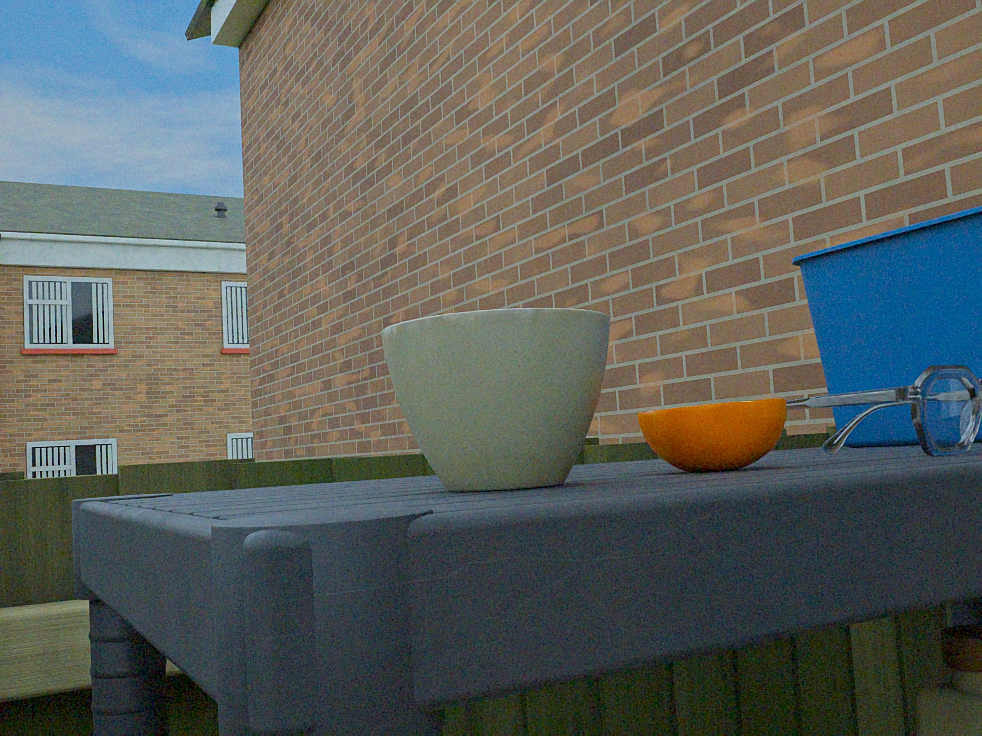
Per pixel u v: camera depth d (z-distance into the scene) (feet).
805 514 1.051
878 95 7.157
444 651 0.827
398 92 15.018
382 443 15.764
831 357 2.690
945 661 1.946
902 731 4.250
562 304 10.990
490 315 1.212
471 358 1.220
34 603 2.625
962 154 6.557
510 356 1.217
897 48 7.002
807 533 1.050
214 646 0.874
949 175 6.648
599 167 10.318
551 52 11.123
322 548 0.781
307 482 3.046
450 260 13.490
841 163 7.473
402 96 14.884
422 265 14.310
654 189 9.505
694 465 1.489
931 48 6.754
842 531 1.076
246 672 0.788
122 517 1.391
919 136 6.854
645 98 9.609
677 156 9.192
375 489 1.642
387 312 15.509
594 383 1.300
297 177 19.576
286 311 20.344
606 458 3.600
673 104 9.232
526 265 11.679
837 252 2.634
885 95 7.103
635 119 9.756
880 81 7.139
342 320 17.349
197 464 2.886
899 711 4.252
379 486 1.799
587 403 1.295
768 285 8.175
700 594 0.969
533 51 11.472
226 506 1.304
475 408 1.233
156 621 1.143
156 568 1.137
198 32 24.771
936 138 6.733
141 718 1.913
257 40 22.122
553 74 11.092
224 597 0.812
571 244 10.812
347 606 0.783
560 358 1.240
